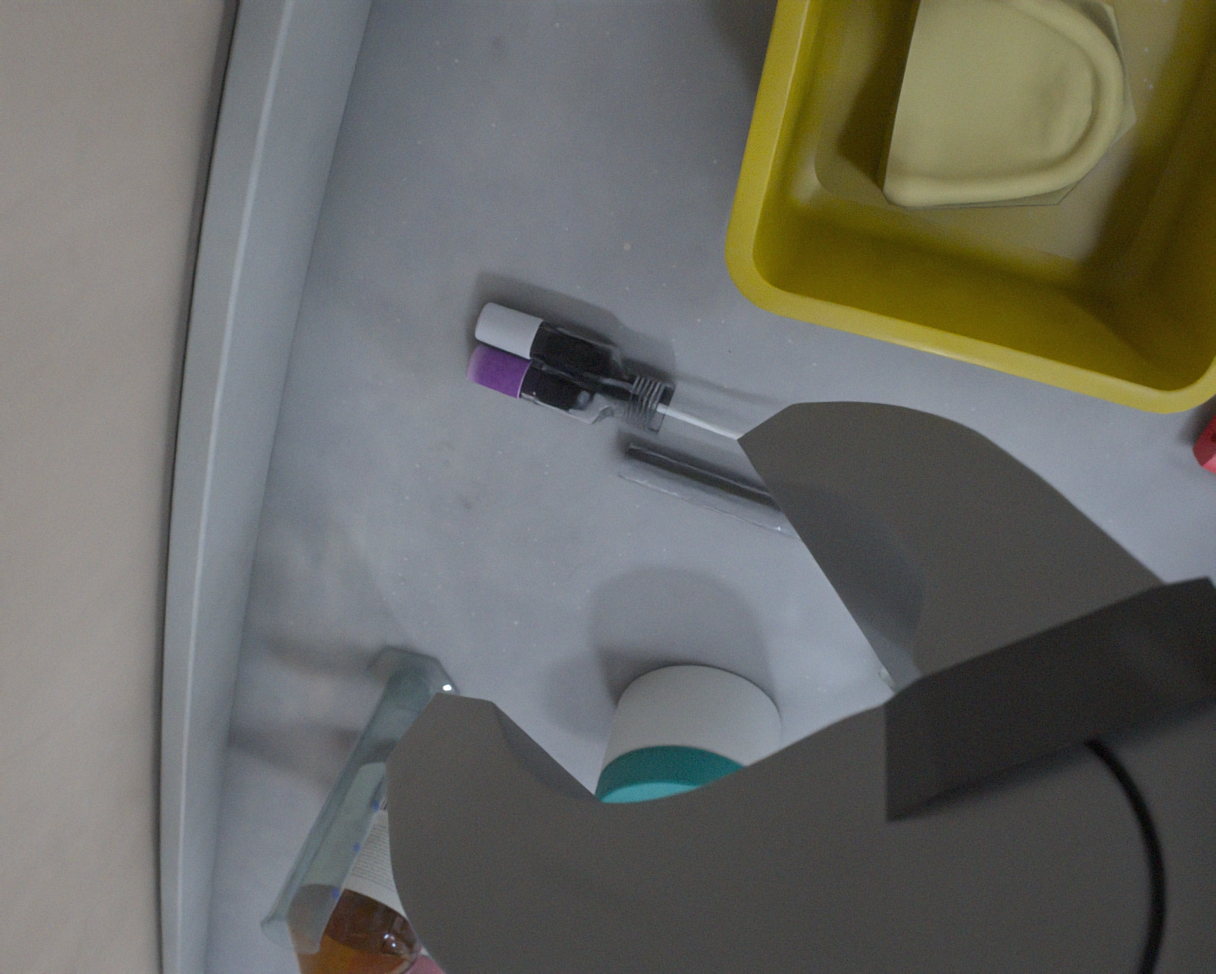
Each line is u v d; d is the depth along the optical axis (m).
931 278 0.226
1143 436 0.264
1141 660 0.072
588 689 0.379
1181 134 0.208
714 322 0.273
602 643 0.362
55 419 0.210
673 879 0.086
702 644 0.351
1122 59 0.192
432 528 0.344
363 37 0.242
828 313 0.210
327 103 0.240
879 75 0.219
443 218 0.270
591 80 0.238
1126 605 0.077
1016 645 0.081
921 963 0.066
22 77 0.144
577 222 0.263
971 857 0.070
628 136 0.245
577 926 0.088
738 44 0.225
